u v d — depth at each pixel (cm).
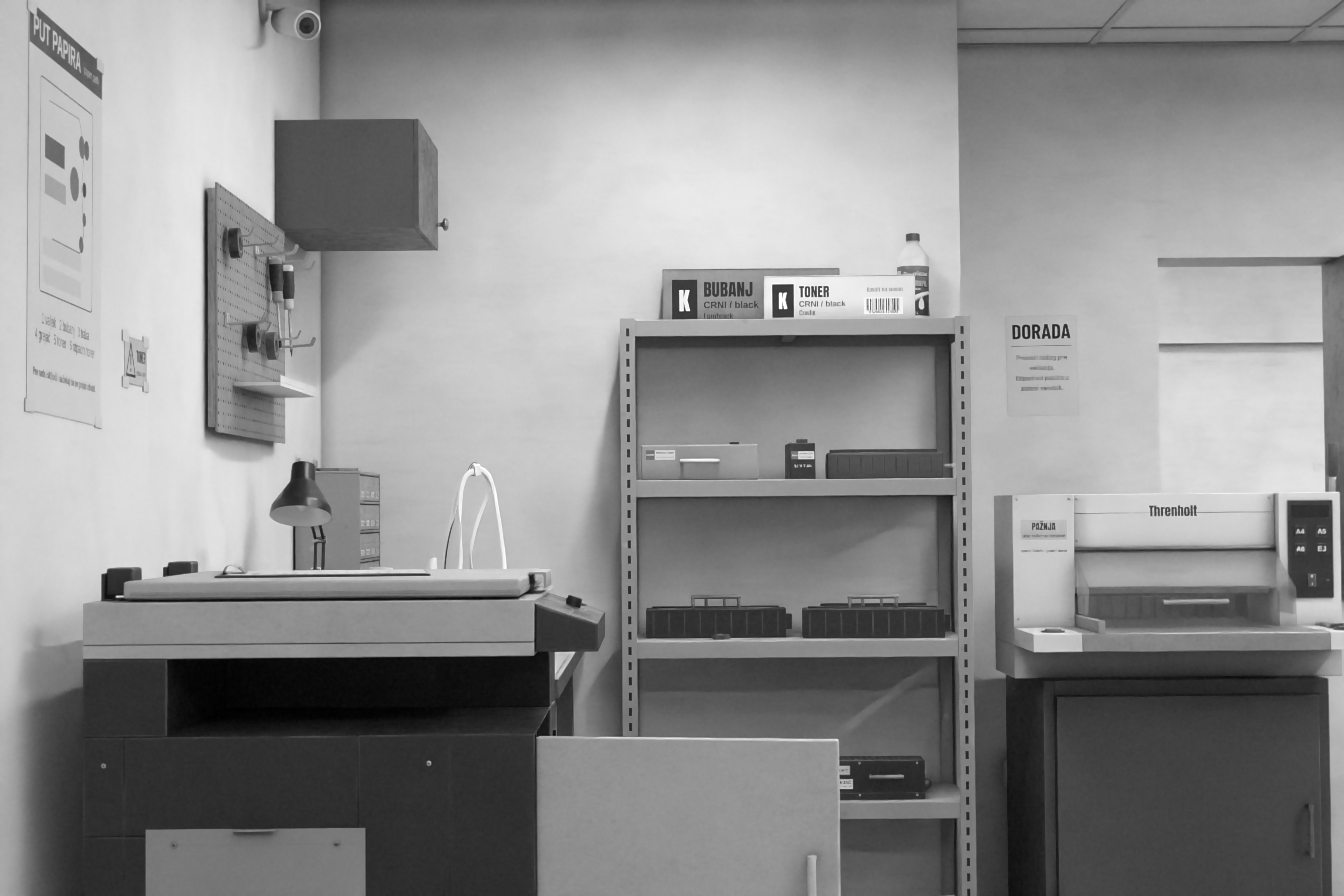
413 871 315.2
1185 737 560.2
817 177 601.5
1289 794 559.8
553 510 598.6
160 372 407.0
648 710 597.0
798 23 602.8
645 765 313.4
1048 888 560.8
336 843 314.7
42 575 328.5
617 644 597.5
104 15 367.8
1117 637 540.8
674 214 601.1
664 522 598.6
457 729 323.4
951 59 602.5
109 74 370.9
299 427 562.9
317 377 593.1
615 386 599.7
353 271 600.6
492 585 317.4
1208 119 668.4
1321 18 634.6
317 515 496.5
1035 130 668.3
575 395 599.6
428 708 358.6
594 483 598.9
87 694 315.9
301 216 528.8
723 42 602.6
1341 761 662.5
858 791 561.9
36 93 326.7
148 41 399.5
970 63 668.9
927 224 601.1
